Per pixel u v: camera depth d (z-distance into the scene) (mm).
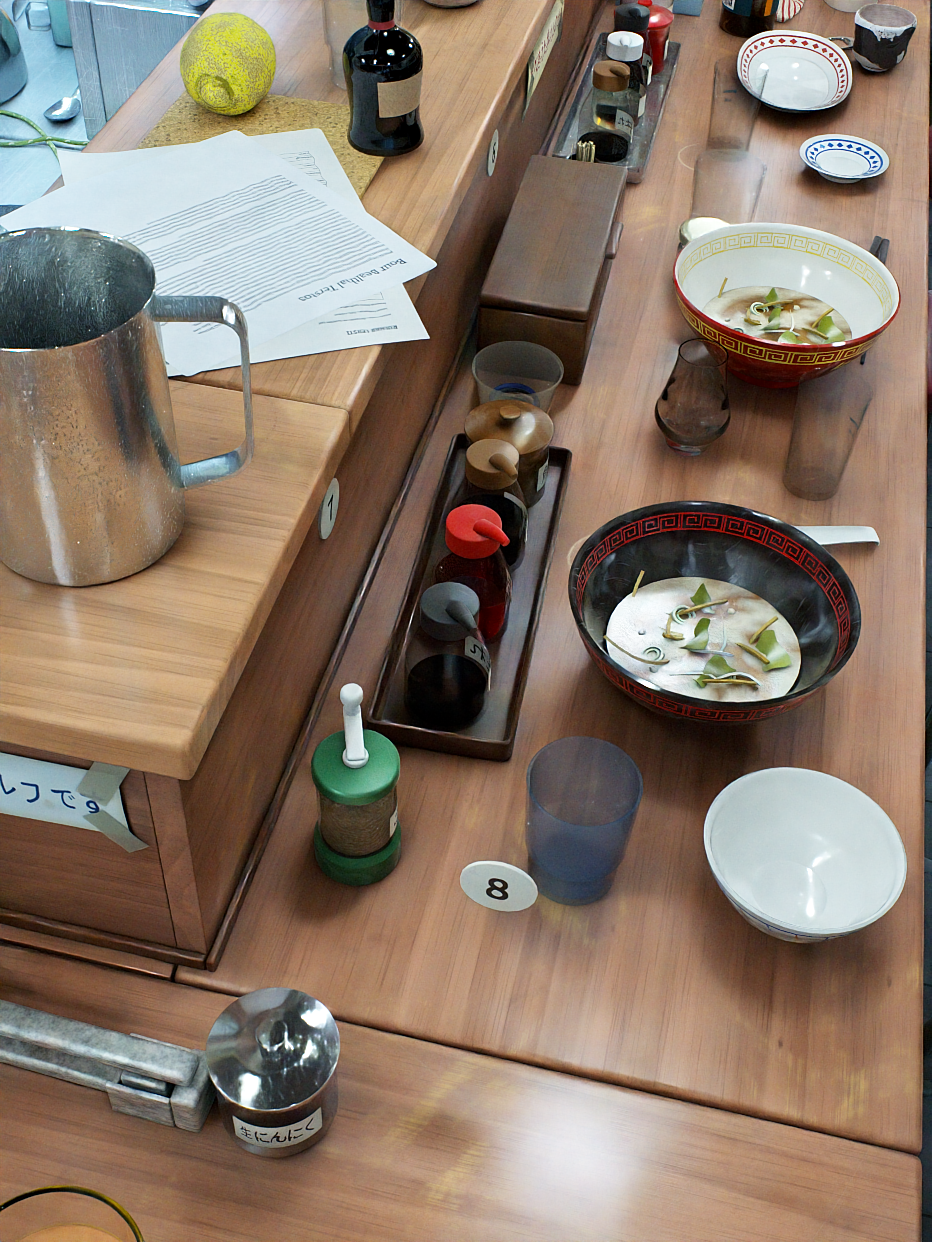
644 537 1087
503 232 1361
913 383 1354
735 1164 815
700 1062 859
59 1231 663
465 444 1246
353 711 901
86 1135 813
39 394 703
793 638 1057
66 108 1712
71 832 825
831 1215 797
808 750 1033
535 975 896
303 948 903
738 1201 801
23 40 1846
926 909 1914
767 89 1765
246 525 838
